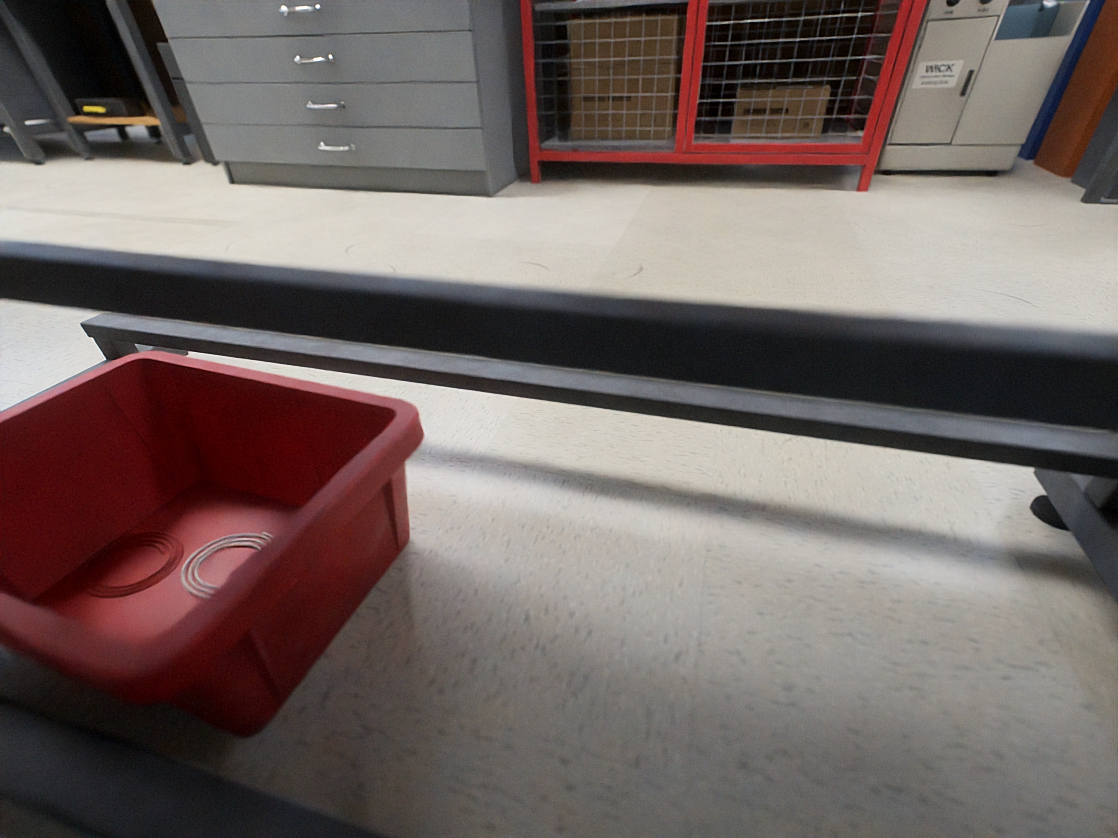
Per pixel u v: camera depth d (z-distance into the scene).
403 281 0.327
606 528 0.606
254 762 0.423
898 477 0.659
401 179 1.968
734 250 1.354
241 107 1.954
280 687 0.443
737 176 2.022
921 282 1.143
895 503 0.624
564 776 0.406
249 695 0.408
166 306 0.373
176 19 1.841
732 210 1.650
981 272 1.174
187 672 0.325
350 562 0.490
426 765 0.415
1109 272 1.145
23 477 0.539
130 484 0.626
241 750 0.430
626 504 0.636
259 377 0.573
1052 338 0.241
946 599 0.520
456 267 1.322
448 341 0.320
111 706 0.464
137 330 0.773
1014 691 0.449
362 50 1.723
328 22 1.706
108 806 0.311
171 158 2.704
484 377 0.639
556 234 1.516
